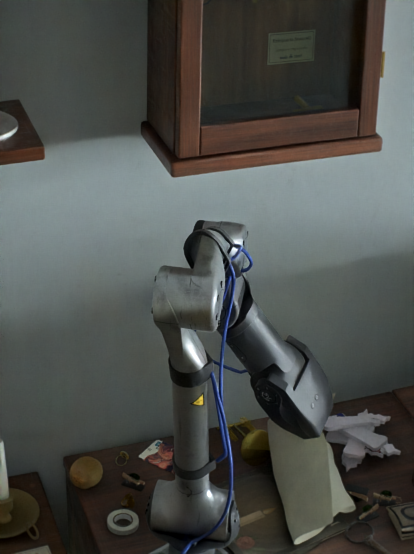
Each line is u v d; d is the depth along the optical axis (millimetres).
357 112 1681
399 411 2052
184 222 1837
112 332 1879
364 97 1674
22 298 1800
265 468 1906
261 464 1924
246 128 1633
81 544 1898
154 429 1987
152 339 1909
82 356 1879
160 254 1847
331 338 2029
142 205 1800
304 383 1712
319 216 1915
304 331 2004
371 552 1750
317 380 1733
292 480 1781
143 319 1887
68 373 1884
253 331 1667
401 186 1944
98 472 1848
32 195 1733
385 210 1954
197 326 1398
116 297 1854
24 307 1807
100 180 1759
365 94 1672
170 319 1395
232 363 1982
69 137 1713
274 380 1684
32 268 1784
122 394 1935
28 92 1663
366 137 1706
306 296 1974
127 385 1931
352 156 1887
